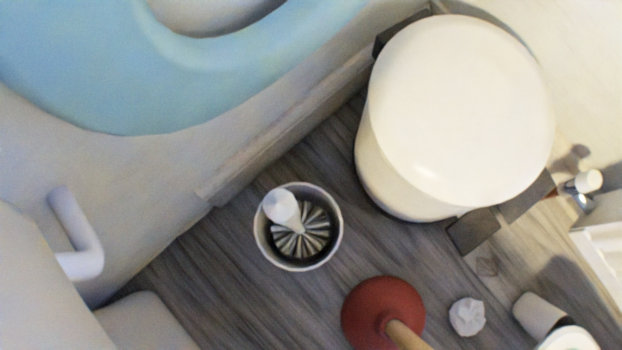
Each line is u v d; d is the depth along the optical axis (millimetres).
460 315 598
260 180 671
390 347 568
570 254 646
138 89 217
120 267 572
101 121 214
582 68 438
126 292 640
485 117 398
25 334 117
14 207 182
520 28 489
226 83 287
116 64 186
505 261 647
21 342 111
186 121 291
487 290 639
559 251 648
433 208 471
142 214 482
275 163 675
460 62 409
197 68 247
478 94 401
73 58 161
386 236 655
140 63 200
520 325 628
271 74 330
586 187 465
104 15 155
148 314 591
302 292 641
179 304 637
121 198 406
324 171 673
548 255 647
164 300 638
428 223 632
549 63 486
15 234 161
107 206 394
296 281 644
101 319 509
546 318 529
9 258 141
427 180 403
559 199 653
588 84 446
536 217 658
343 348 626
